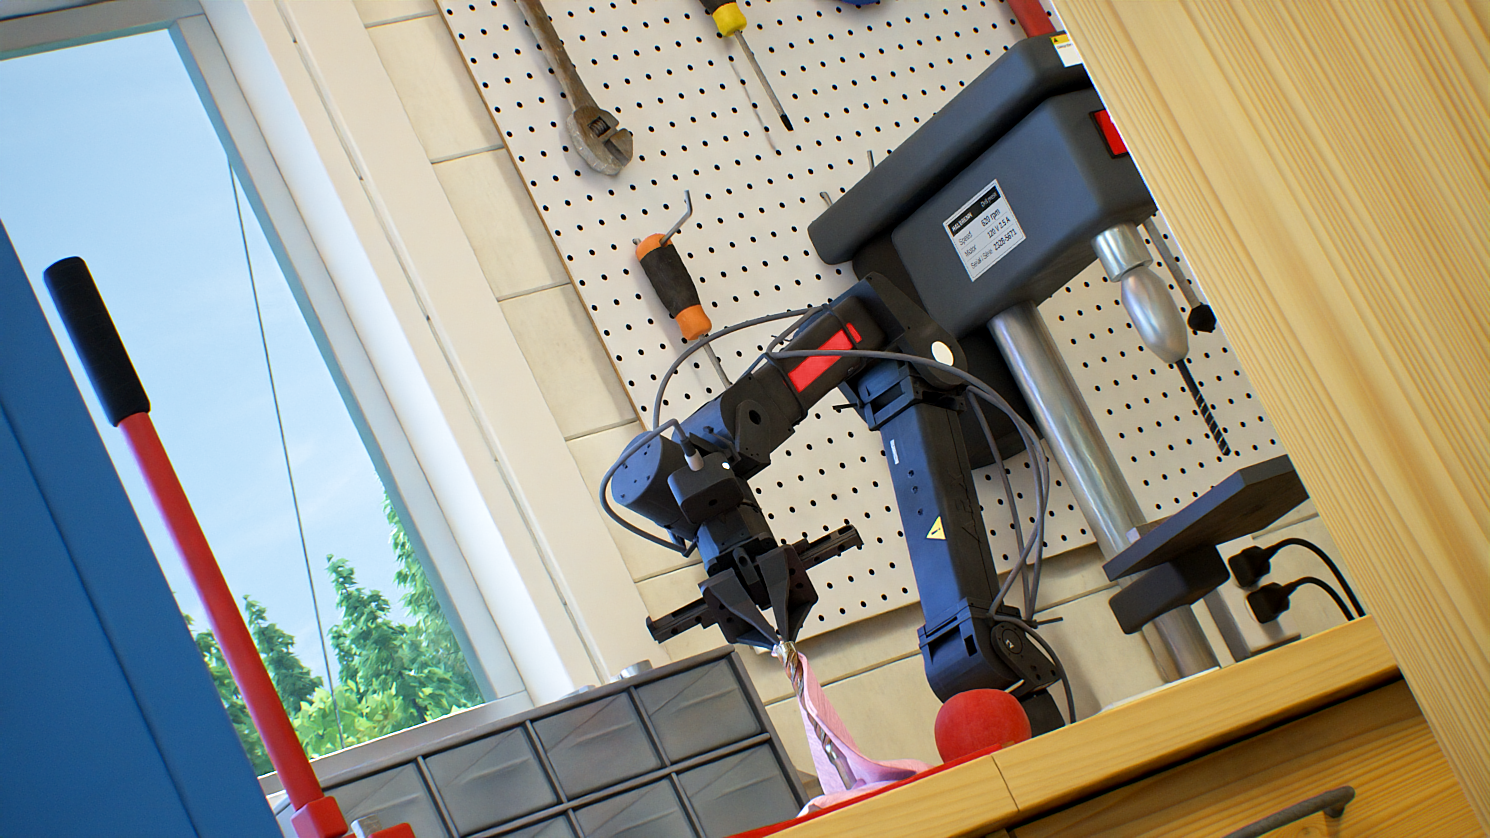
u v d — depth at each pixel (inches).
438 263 152.69
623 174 158.25
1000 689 139.35
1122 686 161.19
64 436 32.23
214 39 155.50
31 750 30.87
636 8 162.12
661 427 130.03
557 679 148.88
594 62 159.88
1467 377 70.98
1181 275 157.33
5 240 32.72
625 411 154.75
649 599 151.65
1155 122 74.90
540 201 155.68
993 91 152.78
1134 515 156.05
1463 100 69.81
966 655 138.91
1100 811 122.85
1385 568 73.19
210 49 155.21
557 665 148.71
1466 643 72.22
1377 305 72.08
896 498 142.93
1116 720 122.48
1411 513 72.50
